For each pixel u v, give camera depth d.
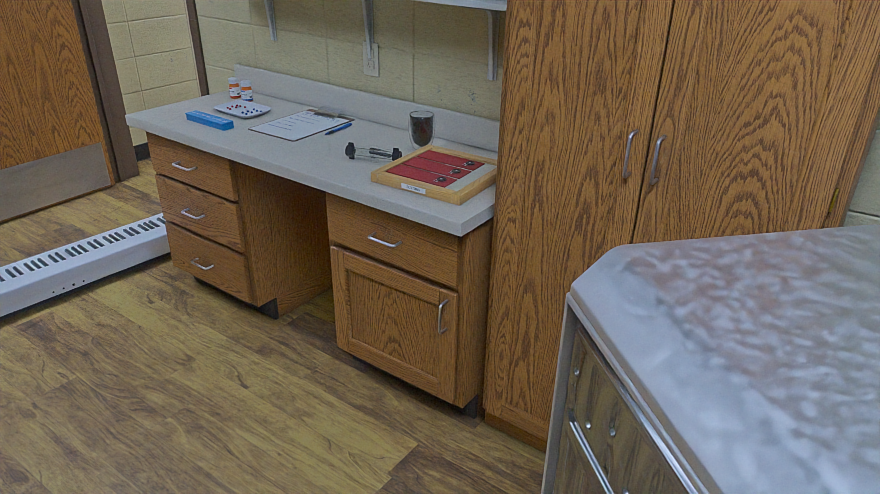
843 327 0.876
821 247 1.084
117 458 1.926
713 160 1.316
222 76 2.809
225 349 2.401
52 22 3.215
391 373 2.106
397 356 2.067
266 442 1.993
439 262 1.786
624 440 0.957
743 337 0.852
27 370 2.275
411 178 1.823
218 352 2.384
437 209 1.700
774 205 1.280
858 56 1.101
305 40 2.436
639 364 0.894
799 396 0.750
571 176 1.521
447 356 1.914
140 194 3.638
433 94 2.181
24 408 2.106
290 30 2.462
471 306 1.844
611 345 0.958
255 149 2.084
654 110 1.346
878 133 1.483
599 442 1.049
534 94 1.497
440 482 1.867
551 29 1.413
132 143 3.795
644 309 0.947
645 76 1.324
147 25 3.892
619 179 1.444
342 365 2.330
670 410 0.817
